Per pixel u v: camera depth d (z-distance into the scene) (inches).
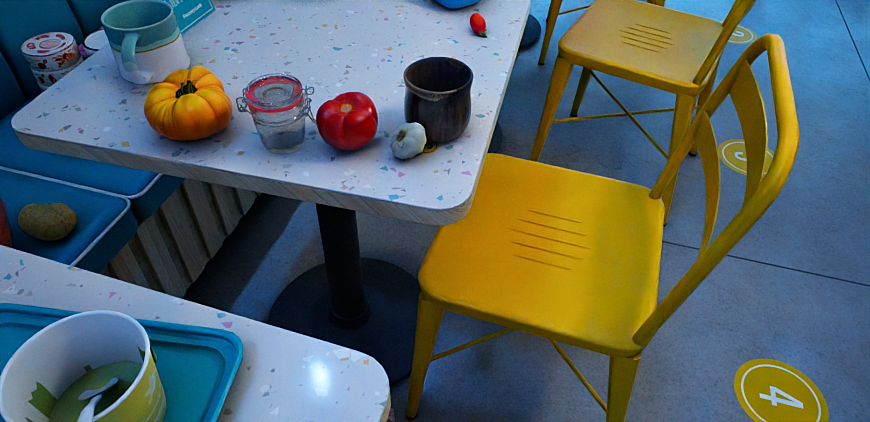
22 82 52.54
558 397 52.50
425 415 51.05
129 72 30.93
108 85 33.23
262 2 40.92
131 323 18.34
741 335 57.57
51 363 18.52
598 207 44.60
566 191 45.75
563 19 103.92
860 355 56.25
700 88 57.02
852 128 82.48
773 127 82.24
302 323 56.14
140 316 22.25
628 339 35.98
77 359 19.19
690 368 54.86
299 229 66.44
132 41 30.85
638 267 40.30
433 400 52.06
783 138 26.50
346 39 37.49
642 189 45.74
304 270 62.24
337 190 27.45
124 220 43.87
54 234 39.60
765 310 59.78
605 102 85.75
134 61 30.72
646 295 38.44
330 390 20.25
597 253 41.34
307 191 27.92
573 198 45.23
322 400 19.99
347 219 46.00
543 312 37.42
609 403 40.36
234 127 30.70
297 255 63.70
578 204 44.80
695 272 30.15
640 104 85.57
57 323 18.16
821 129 82.15
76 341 18.85
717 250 28.83
